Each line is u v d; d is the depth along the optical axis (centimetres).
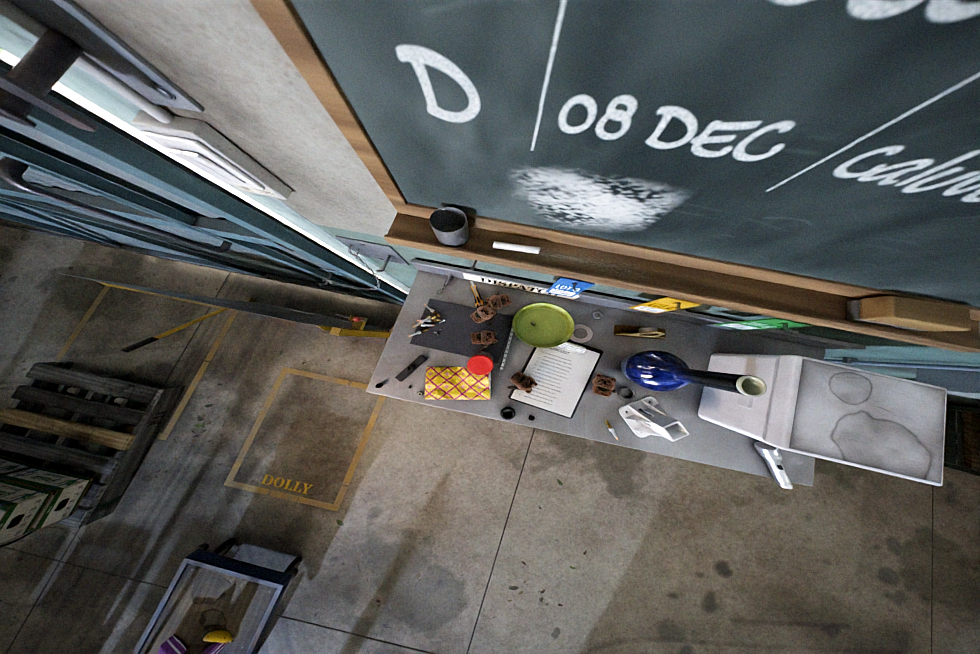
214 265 148.8
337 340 152.9
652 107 15.4
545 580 129.3
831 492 137.7
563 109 16.6
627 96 15.1
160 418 140.7
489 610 126.8
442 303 67.2
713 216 24.1
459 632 124.9
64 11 17.7
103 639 123.9
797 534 133.7
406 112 19.3
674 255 32.3
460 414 144.9
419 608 126.8
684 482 138.4
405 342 65.5
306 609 126.6
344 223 49.6
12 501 107.0
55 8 17.6
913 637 125.2
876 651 124.0
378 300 152.2
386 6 13.1
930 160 15.2
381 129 21.6
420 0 12.6
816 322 33.8
